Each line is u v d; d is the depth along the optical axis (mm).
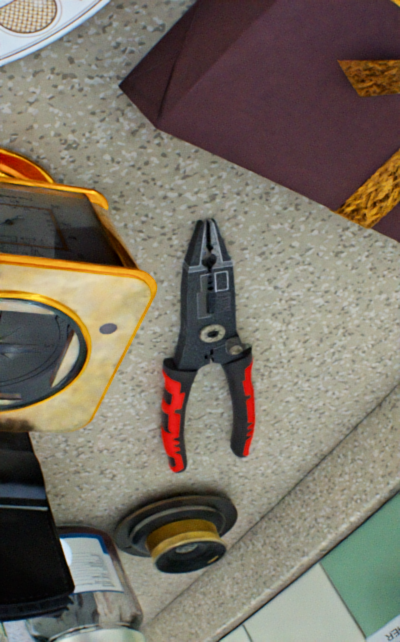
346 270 437
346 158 311
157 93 287
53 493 502
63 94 313
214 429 503
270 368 477
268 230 400
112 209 363
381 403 534
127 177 353
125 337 275
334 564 540
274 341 461
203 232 381
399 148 315
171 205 371
